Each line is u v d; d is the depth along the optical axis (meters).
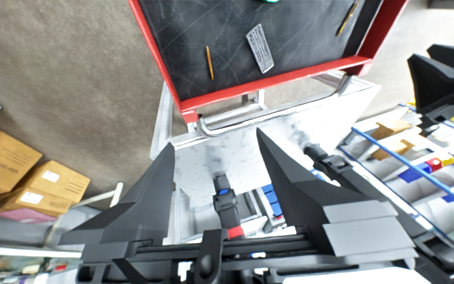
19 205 0.903
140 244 0.077
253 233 1.355
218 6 0.179
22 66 0.684
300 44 0.242
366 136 1.657
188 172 0.418
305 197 0.060
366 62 0.264
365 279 1.132
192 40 0.199
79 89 0.834
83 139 1.083
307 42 0.243
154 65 0.853
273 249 0.064
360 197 0.050
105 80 0.839
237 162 0.451
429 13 1.045
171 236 1.646
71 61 0.729
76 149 1.131
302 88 1.293
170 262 0.067
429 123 0.139
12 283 0.921
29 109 0.832
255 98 1.215
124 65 0.810
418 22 1.083
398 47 1.224
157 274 0.068
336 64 0.268
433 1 0.970
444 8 0.932
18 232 1.114
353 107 0.399
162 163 0.103
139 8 0.156
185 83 0.241
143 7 0.162
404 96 1.868
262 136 0.101
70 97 0.851
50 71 0.733
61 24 0.622
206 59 0.222
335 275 1.187
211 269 0.050
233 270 0.059
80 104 0.896
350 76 0.286
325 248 0.051
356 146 2.096
